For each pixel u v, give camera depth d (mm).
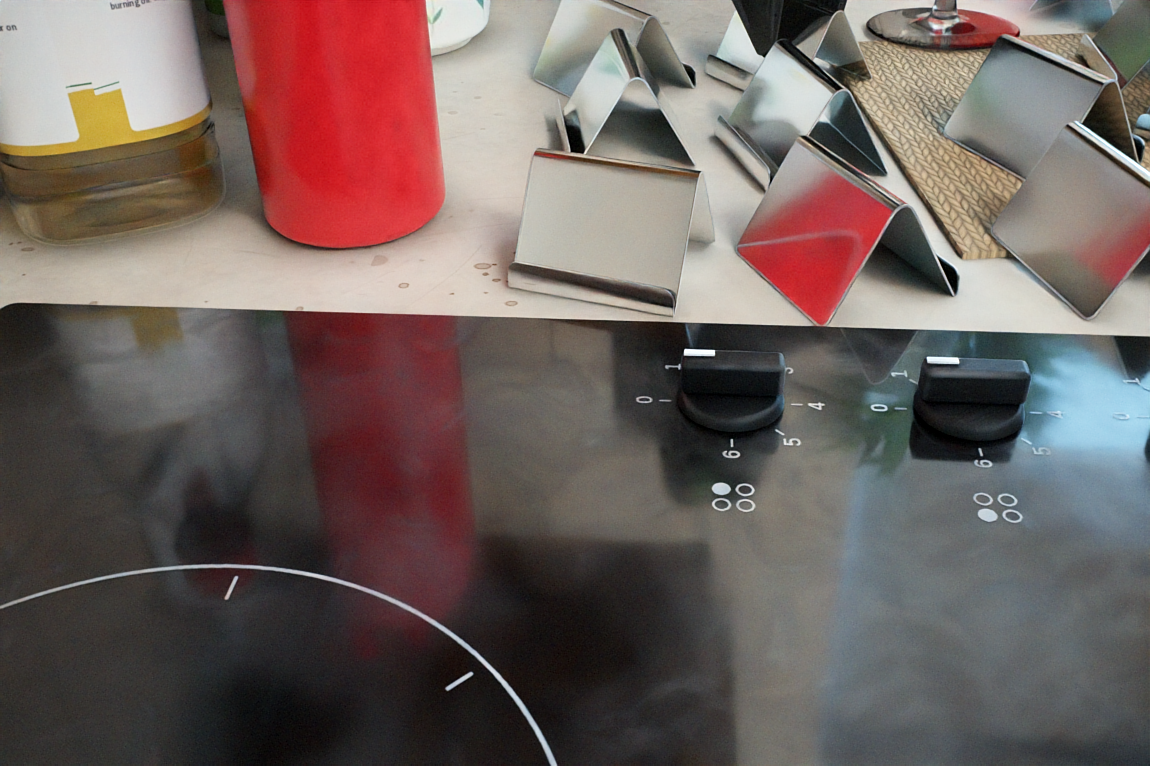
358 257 429
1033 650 264
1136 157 476
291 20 381
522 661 263
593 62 515
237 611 277
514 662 263
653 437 329
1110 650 264
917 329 374
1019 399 329
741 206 459
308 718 251
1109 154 395
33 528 301
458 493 311
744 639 268
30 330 379
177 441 330
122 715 252
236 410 342
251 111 412
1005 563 287
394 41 398
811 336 371
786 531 297
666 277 393
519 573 286
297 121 402
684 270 418
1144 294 401
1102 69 550
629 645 267
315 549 294
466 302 402
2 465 322
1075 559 288
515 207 460
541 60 569
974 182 468
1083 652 263
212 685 258
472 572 286
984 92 491
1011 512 302
